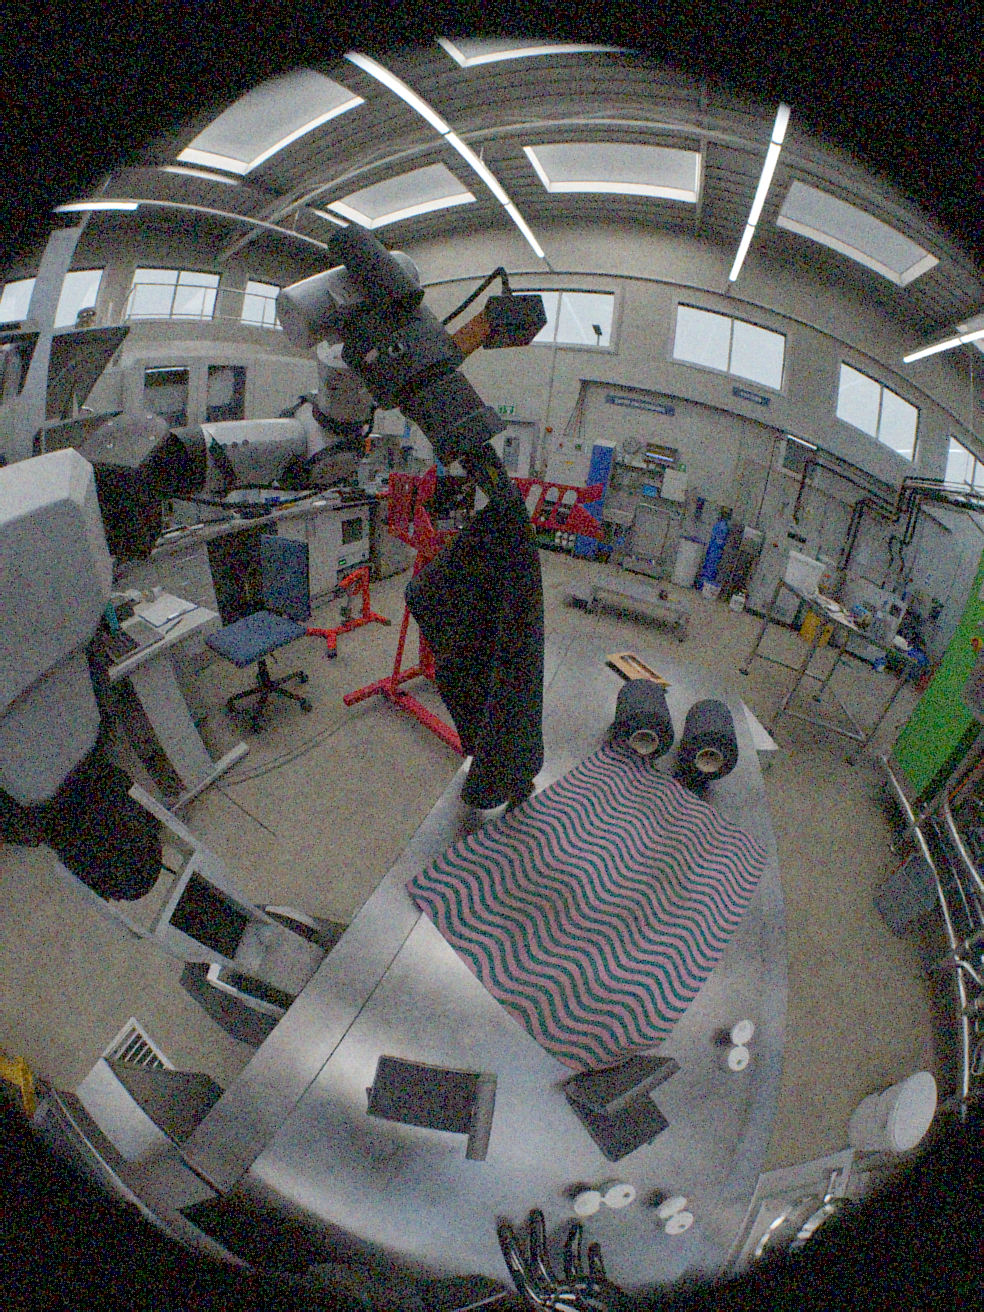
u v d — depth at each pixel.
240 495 2.356
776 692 2.609
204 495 2.035
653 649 2.961
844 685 2.992
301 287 0.140
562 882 0.384
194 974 0.558
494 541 0.336
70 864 0.153
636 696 0.571
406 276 0.148
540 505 1.658
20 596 0.093
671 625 3.520
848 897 1.005
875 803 1.502
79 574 0.147
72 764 0.162
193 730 1.194
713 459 4.208
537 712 0.420
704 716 0.545
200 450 0.263
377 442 3.629
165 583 1.548
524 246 3.126
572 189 1.782
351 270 0.139
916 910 0.660
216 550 2.345
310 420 0.368
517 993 0.271
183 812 1.101
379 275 0.142
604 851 0.423
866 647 3.759
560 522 5.703
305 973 0.404
